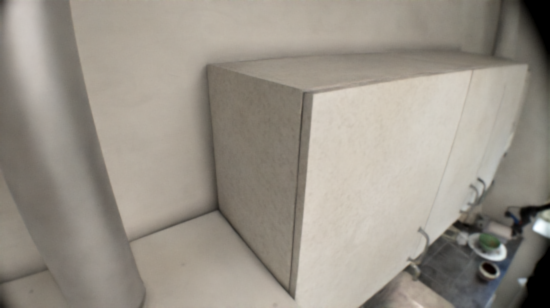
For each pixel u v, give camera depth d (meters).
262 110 0.427
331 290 0.569
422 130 0.534
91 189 0.324
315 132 0.350
